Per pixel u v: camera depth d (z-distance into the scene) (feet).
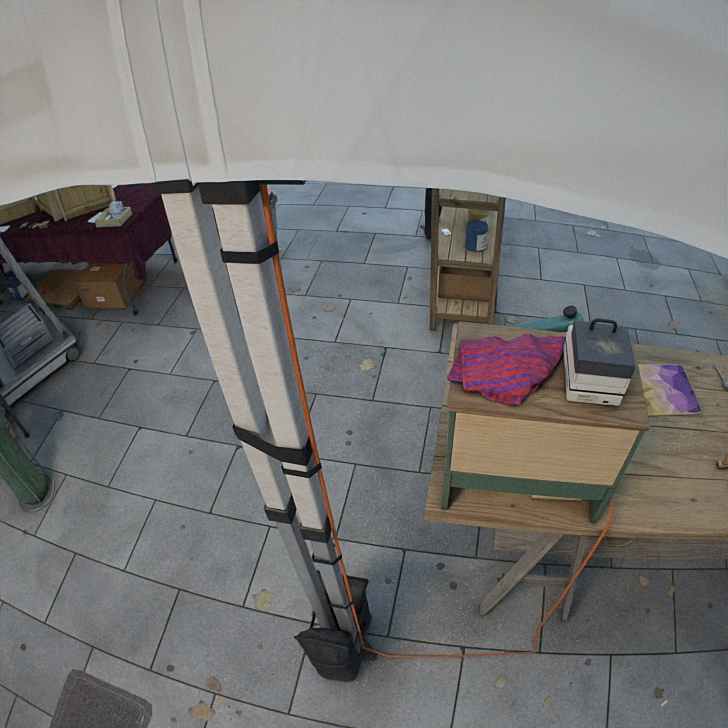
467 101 1.454
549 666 5.770
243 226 1.961
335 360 9.882
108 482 8.046
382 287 11.390
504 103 1.435
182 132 1.672
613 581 6.519
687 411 5.028
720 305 10.639
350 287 11.440
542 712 5.330
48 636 6.011
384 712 5.509
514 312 10.643
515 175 1.593
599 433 3.453
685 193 1.446
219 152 1.697
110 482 8.054
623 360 3.214
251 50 1.426
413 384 9.377
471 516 4.407
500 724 5.282
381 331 10.394
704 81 1.190
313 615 5.494
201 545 7.258
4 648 5.746
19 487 7.250
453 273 10.849
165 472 8.198
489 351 3.762
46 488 7.827
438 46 1.343
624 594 6.354
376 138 1.568
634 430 3.368
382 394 9.243
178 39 1.422
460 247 9.432
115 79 1.629
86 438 8.722
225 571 6.964
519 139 1.504
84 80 1.643
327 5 1.292
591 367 3.260
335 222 13.458
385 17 1.297
